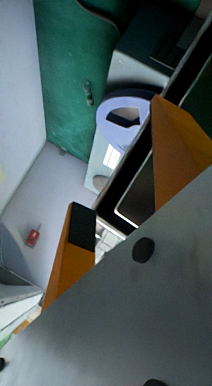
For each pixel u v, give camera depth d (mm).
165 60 415
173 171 111
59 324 107
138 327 70
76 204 204
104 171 775
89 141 863
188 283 61
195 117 217
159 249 73
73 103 741
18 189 1005
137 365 66
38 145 969
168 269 68
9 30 528
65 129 878
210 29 266
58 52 618
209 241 61
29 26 577
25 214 997
